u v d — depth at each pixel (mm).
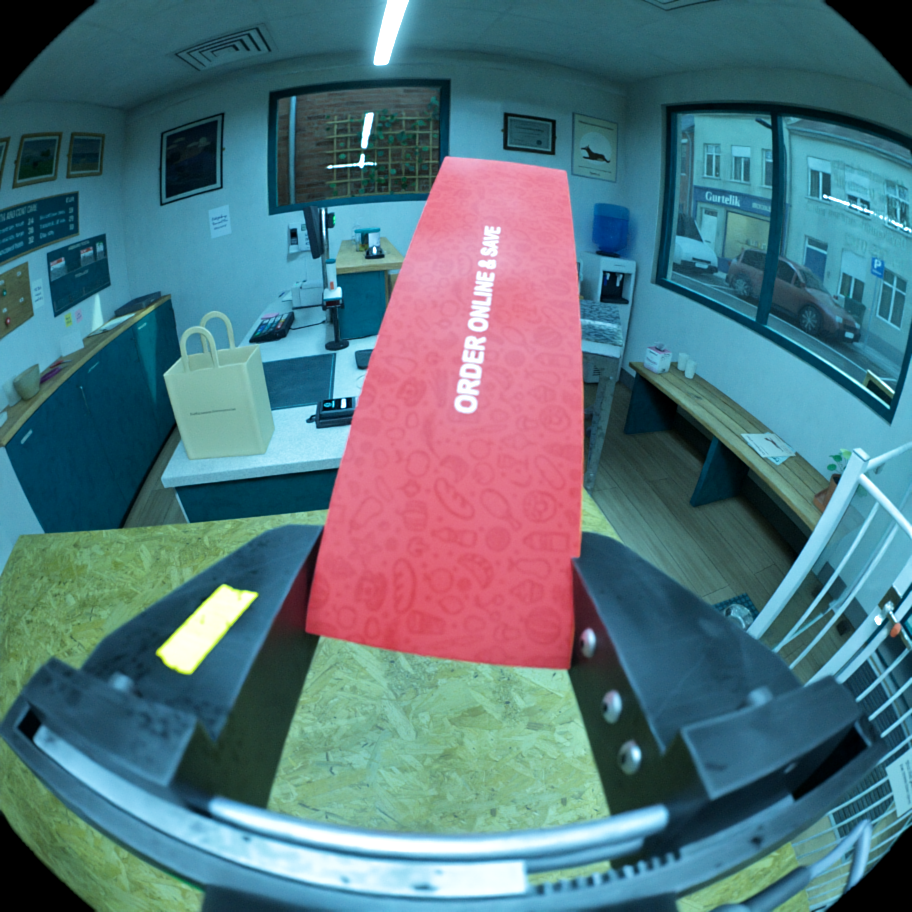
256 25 983
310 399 1201
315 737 403
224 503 977
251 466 924
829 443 1430
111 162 1487
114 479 1627
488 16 1265
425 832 314
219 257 2323
